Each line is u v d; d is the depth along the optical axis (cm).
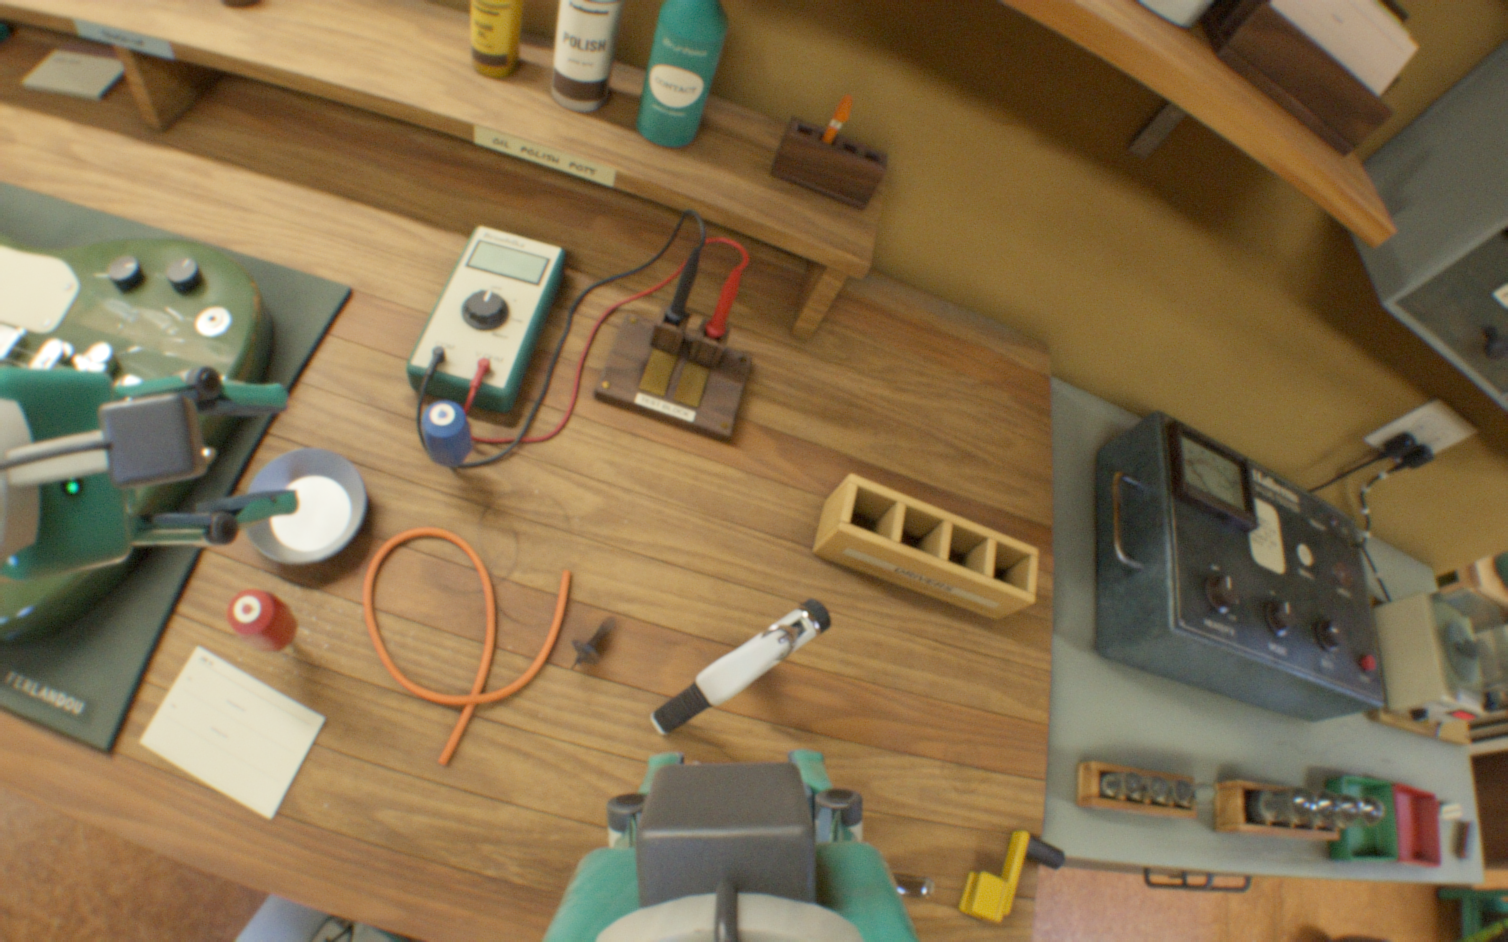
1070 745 63.4
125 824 33.0
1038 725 58.5
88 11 40.1
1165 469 67.1
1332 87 34.6
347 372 50.2
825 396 65.1
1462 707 75.6
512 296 53.9
